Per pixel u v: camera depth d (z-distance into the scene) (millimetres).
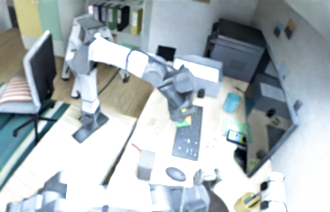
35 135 1570
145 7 2107
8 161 1418
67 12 2266
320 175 547
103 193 380
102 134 890
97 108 826
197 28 2429
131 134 1033
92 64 643
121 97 2207
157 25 2538
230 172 859
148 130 984
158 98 1167
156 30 2590
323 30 662
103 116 956
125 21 2416
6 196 593
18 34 3108
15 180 650
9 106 1295
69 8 2275
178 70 583
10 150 1498
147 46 2701
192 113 682
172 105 715
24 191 629
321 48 707
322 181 526
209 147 955
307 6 729
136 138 942
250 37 1367
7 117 1751
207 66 1376
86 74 645
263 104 755
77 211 365
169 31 2554
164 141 950
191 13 2318
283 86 615
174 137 975
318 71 711
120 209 394
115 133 905
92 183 714
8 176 1324
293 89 913
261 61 898
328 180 498
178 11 2342
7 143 1541
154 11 2416
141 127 992
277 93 644
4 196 590
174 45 2674
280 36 1214
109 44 596
